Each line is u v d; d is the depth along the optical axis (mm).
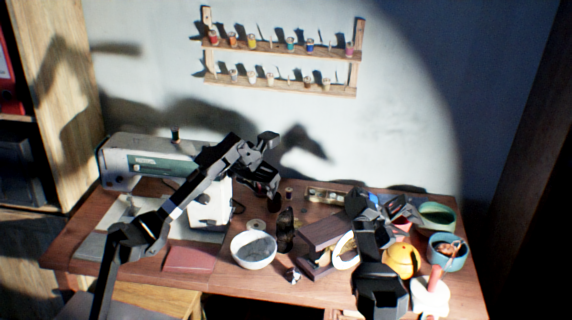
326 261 1290
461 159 1601
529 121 1407
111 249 981
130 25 1501
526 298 1646
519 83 1432
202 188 1051
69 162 1505
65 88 1437
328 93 1482
